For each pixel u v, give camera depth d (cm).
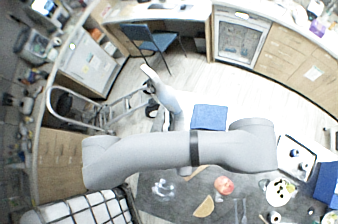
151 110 113.0
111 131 118.7
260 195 64.0
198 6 52.3
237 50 98.9
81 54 48.5
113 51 80.3
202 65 129.4
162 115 55.0
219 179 54.7
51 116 65.3
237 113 57.7
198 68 129.8
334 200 69.1
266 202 64.8
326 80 89.1
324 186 57.9
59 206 44.7
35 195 47.8
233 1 40.8
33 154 42.3
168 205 61.3
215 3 42.6
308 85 112.8
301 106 146.4
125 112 106.2
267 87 140.0
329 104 124.3
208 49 101.1
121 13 43.2
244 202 63.2
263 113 144.9
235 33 74.2
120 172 9.1
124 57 103.7
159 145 9.6
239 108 57.4
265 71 121.3
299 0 38.5
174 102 45.2
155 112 122.2
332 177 52.8
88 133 126.1
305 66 86.3
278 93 142.0
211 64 130.0
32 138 39.9
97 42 54.8
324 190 57.2
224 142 12.1
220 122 55.8
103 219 86.5
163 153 9.9
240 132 12.6
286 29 53.5
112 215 100.9
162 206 61.1
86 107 109.4
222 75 133.9
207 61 128.7
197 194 61.6
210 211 60.3
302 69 92.6
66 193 90.1
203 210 59.9
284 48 75.2
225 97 139.0
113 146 8.2
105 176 8.7
